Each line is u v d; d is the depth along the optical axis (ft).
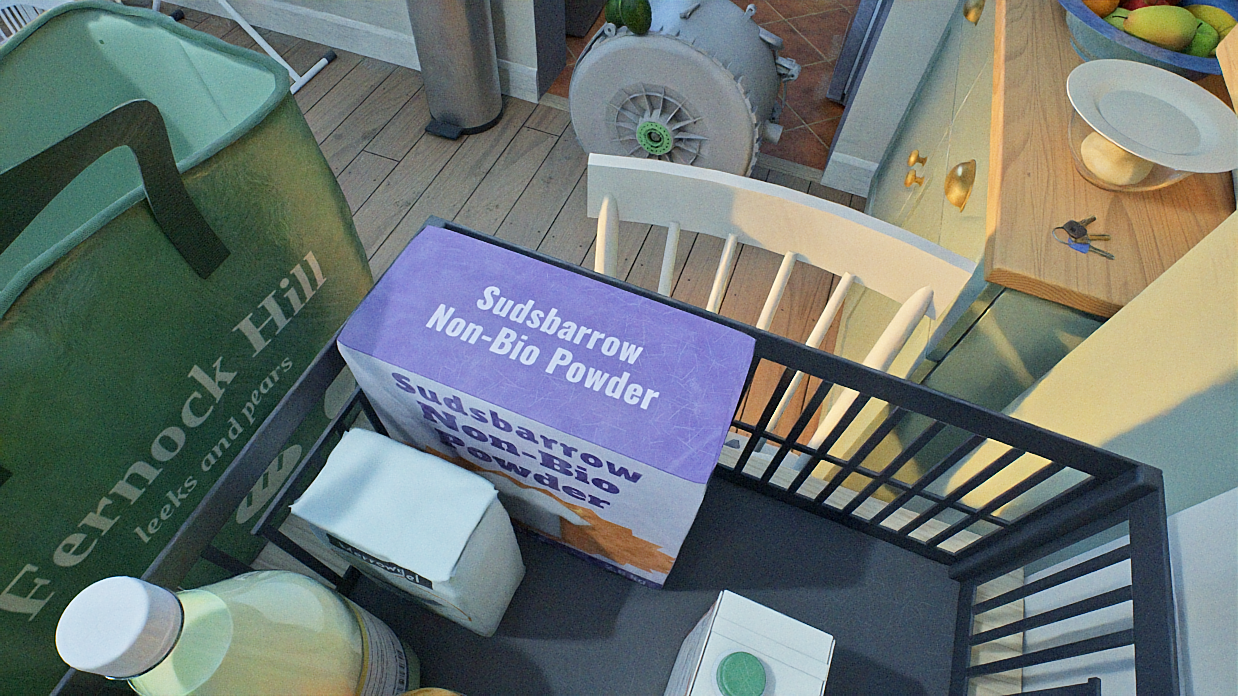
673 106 5.197
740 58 4.990
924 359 2.746
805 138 6.914
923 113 4.764
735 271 5.799
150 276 1.194
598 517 1.492
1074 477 1.986
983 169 2.796
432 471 1.313
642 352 1.275
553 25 6.704
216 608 0.909
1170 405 1.669
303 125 1.444
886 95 5.585
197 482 1.476
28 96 1.421
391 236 5.798
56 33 1.415
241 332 1.463
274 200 1.419
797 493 1.951
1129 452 1.769
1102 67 2.394
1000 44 3.002
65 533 1.199
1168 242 2.290
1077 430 2.054
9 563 1.110
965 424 1.370
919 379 2.861
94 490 1.224
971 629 1.757
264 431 1.202
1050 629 1.767
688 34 4.751
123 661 0.727
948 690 1.739
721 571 1.886
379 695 1.268
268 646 0.944
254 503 1.716
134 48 1.509
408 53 7.054
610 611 1.806
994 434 1.359
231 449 1.544
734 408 1.220
